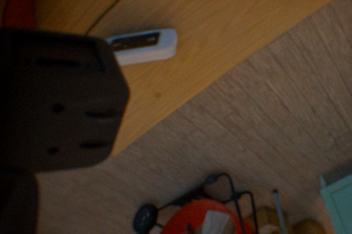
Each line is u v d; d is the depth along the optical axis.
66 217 1.808
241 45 0.383
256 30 0.371
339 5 1.110
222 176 1.750
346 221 1.588
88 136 0.097
